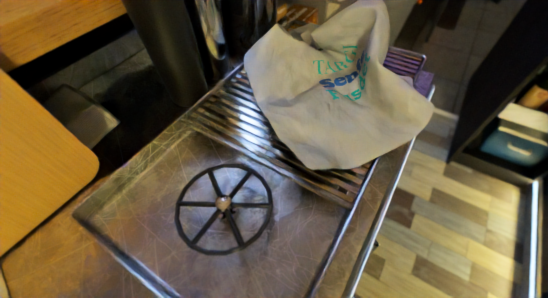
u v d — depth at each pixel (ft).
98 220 1.053
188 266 0.937
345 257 0.954
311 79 1.404
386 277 3.815
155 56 1.197
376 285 3.755
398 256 3.989
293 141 1.113
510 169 4.439
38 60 1.419
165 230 1.020
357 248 0.972
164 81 1.336
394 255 4.000
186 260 0.949
